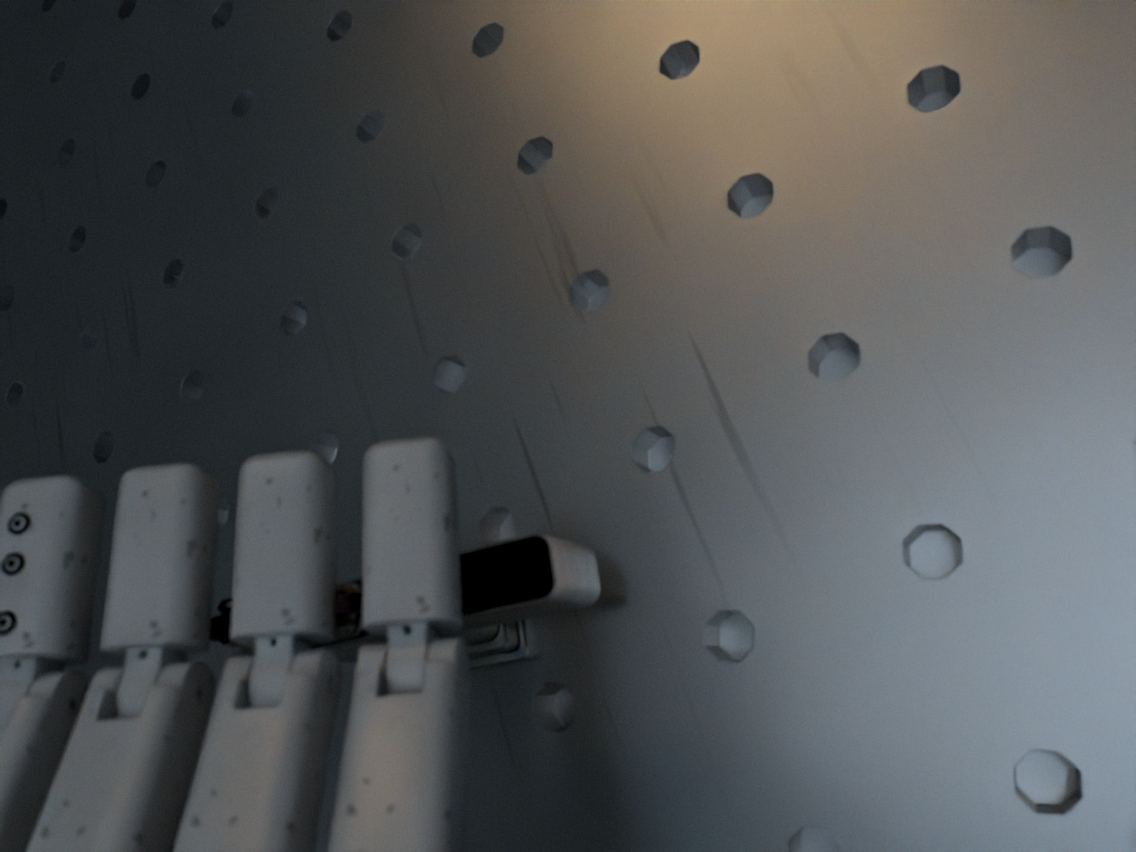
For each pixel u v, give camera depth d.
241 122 0.336
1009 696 0.180
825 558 0.203
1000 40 0.209
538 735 0.227
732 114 0.238
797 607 0.204
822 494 0.206
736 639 0.221
